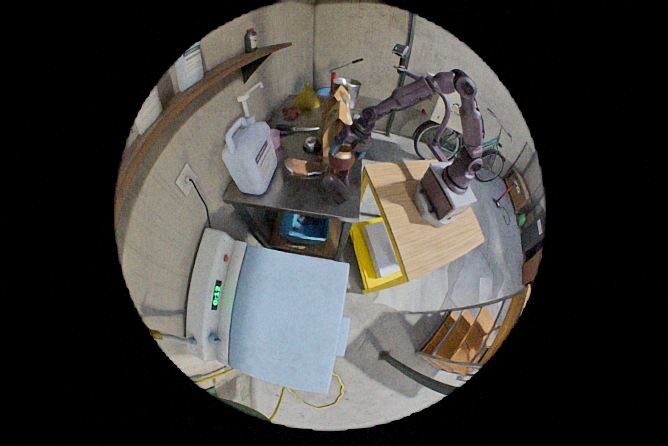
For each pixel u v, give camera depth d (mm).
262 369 352
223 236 492
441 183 558
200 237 521
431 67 1141
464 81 199
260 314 453
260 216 1099
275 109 974
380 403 683
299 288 504
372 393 773
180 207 400
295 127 833
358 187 665
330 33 1043
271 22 406
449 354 721
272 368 360
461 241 628
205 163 494
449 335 816
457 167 493
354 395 773
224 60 343
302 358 391
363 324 1126
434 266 578
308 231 1232
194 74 180
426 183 650
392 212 684
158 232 299
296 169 682
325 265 543
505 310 954
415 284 1274
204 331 331
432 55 978
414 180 773
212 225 597
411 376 498
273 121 875
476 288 1202
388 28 841
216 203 611
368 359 972
